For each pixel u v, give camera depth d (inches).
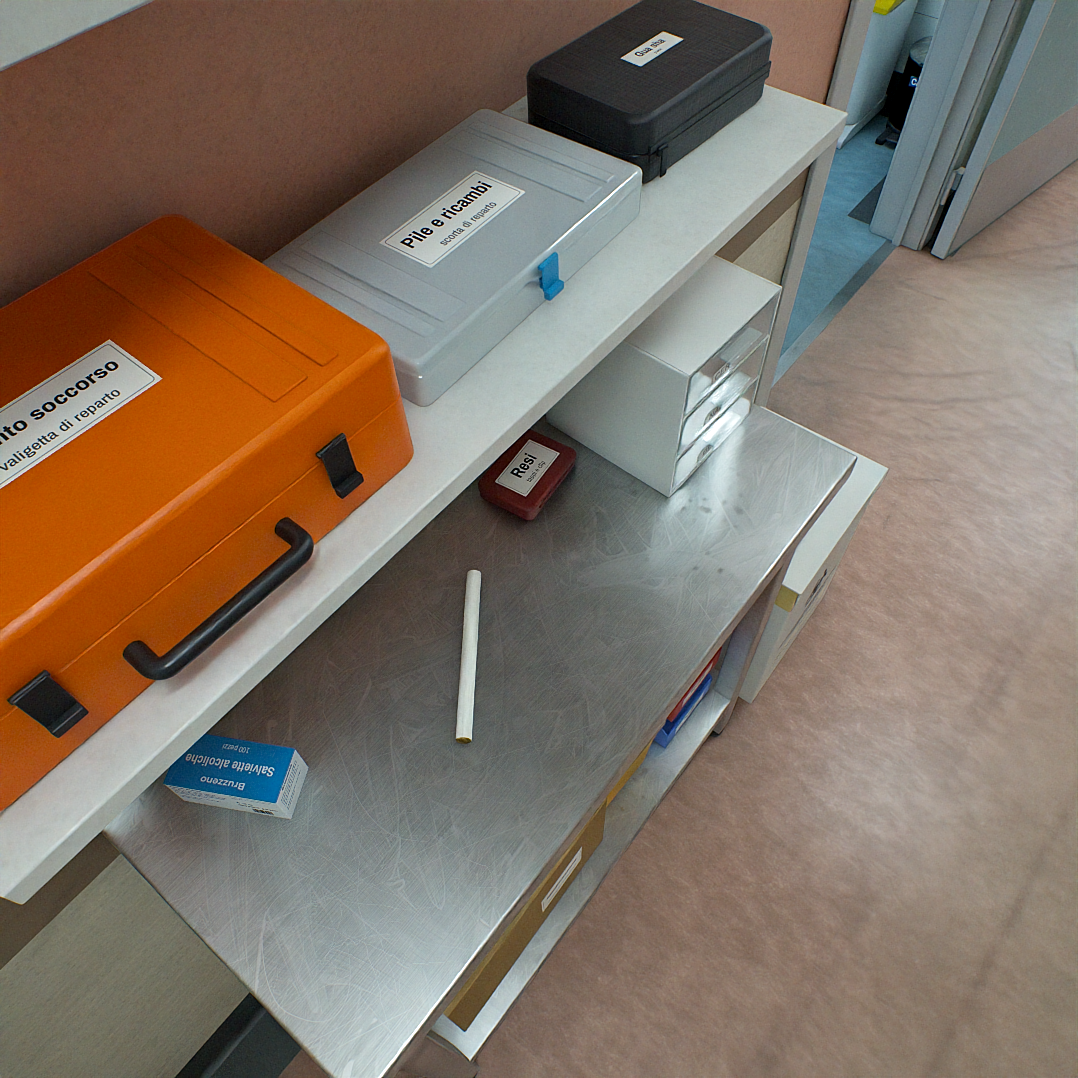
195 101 21.79
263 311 19.06
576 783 32.42
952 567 77.15
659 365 34.18
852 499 59.28
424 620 36.62
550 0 30.26
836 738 68.29
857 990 58.12
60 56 18.81
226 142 23.07
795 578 55.75
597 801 32.36
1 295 20.43
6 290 20.46
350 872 30.77
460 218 24.69
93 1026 41.59
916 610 74.73
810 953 59.49
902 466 83.92
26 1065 38.60
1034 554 77.72
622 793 58.28
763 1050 56.26
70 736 17.03
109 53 19.58
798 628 70.48
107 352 18.50
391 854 31.09
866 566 77.44
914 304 97.28
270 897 30.35
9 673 14.99
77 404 17.63
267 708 34.48
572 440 42.22
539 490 39.19
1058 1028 56.56
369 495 20.80
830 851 63.35
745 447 41.68
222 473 16.60
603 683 34.74
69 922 35.59
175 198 22.72
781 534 38.70
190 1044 52.05
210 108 22.21
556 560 38.20
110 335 18.83
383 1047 27.64
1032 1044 56.08
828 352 93.21
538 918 51.12
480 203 25.08
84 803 16.87
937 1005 57.49
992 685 70.55
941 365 91.66
